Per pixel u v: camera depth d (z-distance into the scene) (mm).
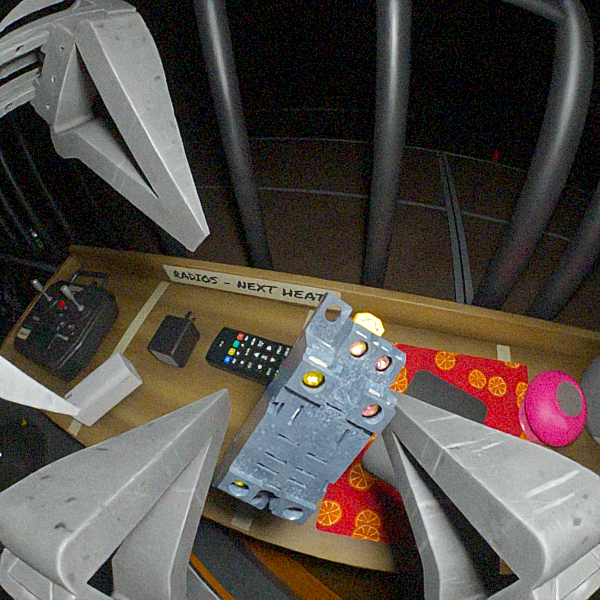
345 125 3593
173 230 80
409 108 4240
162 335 322
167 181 68
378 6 138
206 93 6997
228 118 243
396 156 232
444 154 1038
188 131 4159
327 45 10828
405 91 187
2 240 690
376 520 214
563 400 206
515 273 267
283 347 321
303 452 71
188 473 69
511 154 2957
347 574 789
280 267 665
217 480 81
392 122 207
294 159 1053
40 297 381
